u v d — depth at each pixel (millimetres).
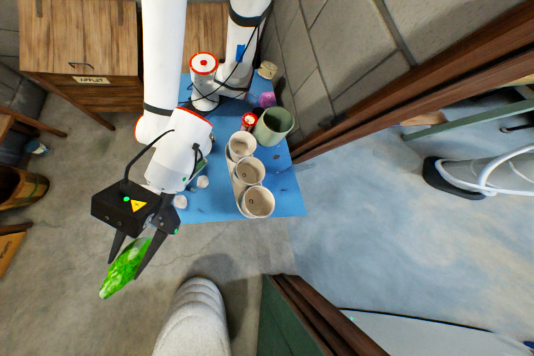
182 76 895
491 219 1452
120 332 1168
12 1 1137
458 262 1346
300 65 806
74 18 1041
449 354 993
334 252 1331
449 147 1655
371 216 1430
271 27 1143
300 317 850
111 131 1703
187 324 828
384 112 504
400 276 1299
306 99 759
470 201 1493
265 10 332
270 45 1157
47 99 1829
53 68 995
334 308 933
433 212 1456
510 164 1282
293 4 882
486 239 1404
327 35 643
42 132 1689
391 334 1044
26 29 1022
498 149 1649
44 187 1452
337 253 1330
